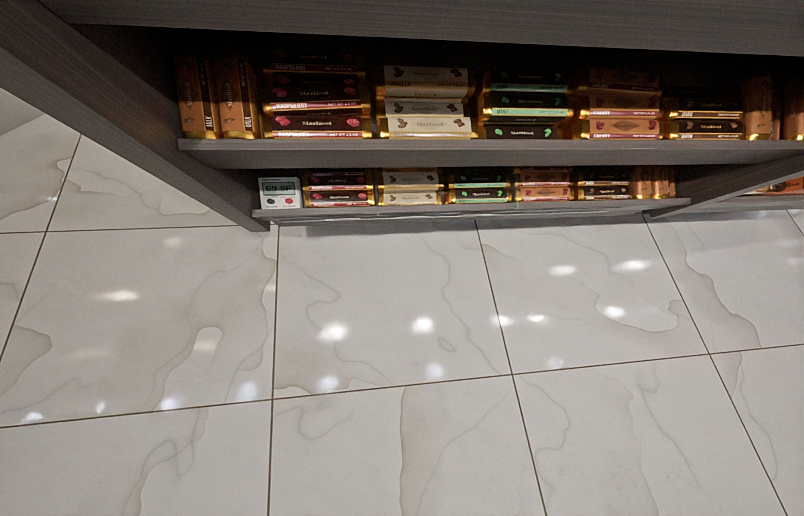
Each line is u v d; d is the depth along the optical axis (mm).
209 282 630
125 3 145
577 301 698
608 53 318
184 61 235
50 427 510
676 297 728
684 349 679
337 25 165
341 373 588
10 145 706
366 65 287
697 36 188
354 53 269
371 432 555
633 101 288
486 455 559
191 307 607
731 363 677
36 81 144
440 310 657
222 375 566
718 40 193
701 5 163
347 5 152
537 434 581
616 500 552
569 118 288
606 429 597
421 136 265
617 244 770
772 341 708
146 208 679
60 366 546
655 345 675
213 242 664
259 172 408
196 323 597
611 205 441
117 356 561
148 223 666
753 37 191
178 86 237
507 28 173
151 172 241
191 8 150
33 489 478
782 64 348
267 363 582
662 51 326
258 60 274
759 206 569
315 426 549
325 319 625
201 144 241
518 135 294
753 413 639
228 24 161
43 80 144
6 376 532
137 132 198
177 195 699
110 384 543
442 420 574
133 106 197
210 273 637
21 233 630
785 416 643
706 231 816
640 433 601
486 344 638
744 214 853
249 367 576
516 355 636
